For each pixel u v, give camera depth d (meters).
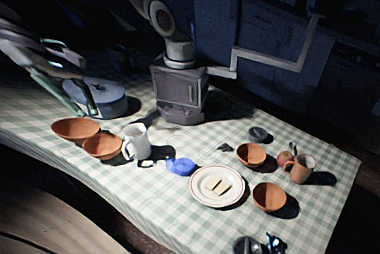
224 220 0.694
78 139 0.723
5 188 0.950
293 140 1.025
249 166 0.823
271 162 0.904
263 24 2.108
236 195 0.744
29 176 1.487
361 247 1.624
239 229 0.685
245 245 0.623
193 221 0.672
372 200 1.953
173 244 0.676
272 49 2.218
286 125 1.091
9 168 1.504
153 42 3.139
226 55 2.473
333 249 1.570
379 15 2.117
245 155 0.882
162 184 0.735
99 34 2.044
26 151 0.835
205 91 0.925
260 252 0.617
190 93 0.851
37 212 0.902
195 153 0.854
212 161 0.845
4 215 0.886
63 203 0.938
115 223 1.385
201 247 0.627
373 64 1.873
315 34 1.942
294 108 2.587
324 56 2.017
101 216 1.395
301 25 1.955
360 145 2.455
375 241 1.681
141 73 1.149
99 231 0.891
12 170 1.498
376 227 1.769
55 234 0.857
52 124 0.737
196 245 0.628
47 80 0.642
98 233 0.885
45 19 1.766
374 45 1.763
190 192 0.737
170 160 0.800
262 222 0.716
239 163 0.866
